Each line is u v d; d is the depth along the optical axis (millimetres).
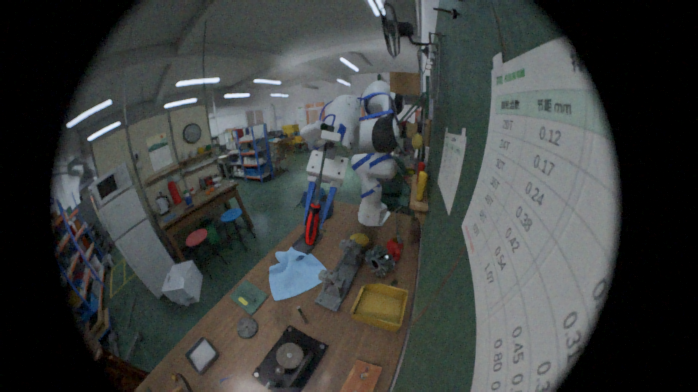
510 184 86
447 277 203
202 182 1889
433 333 166
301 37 2755
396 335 405
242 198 3259
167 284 1008
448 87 301
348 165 4917
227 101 5907
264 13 1479
